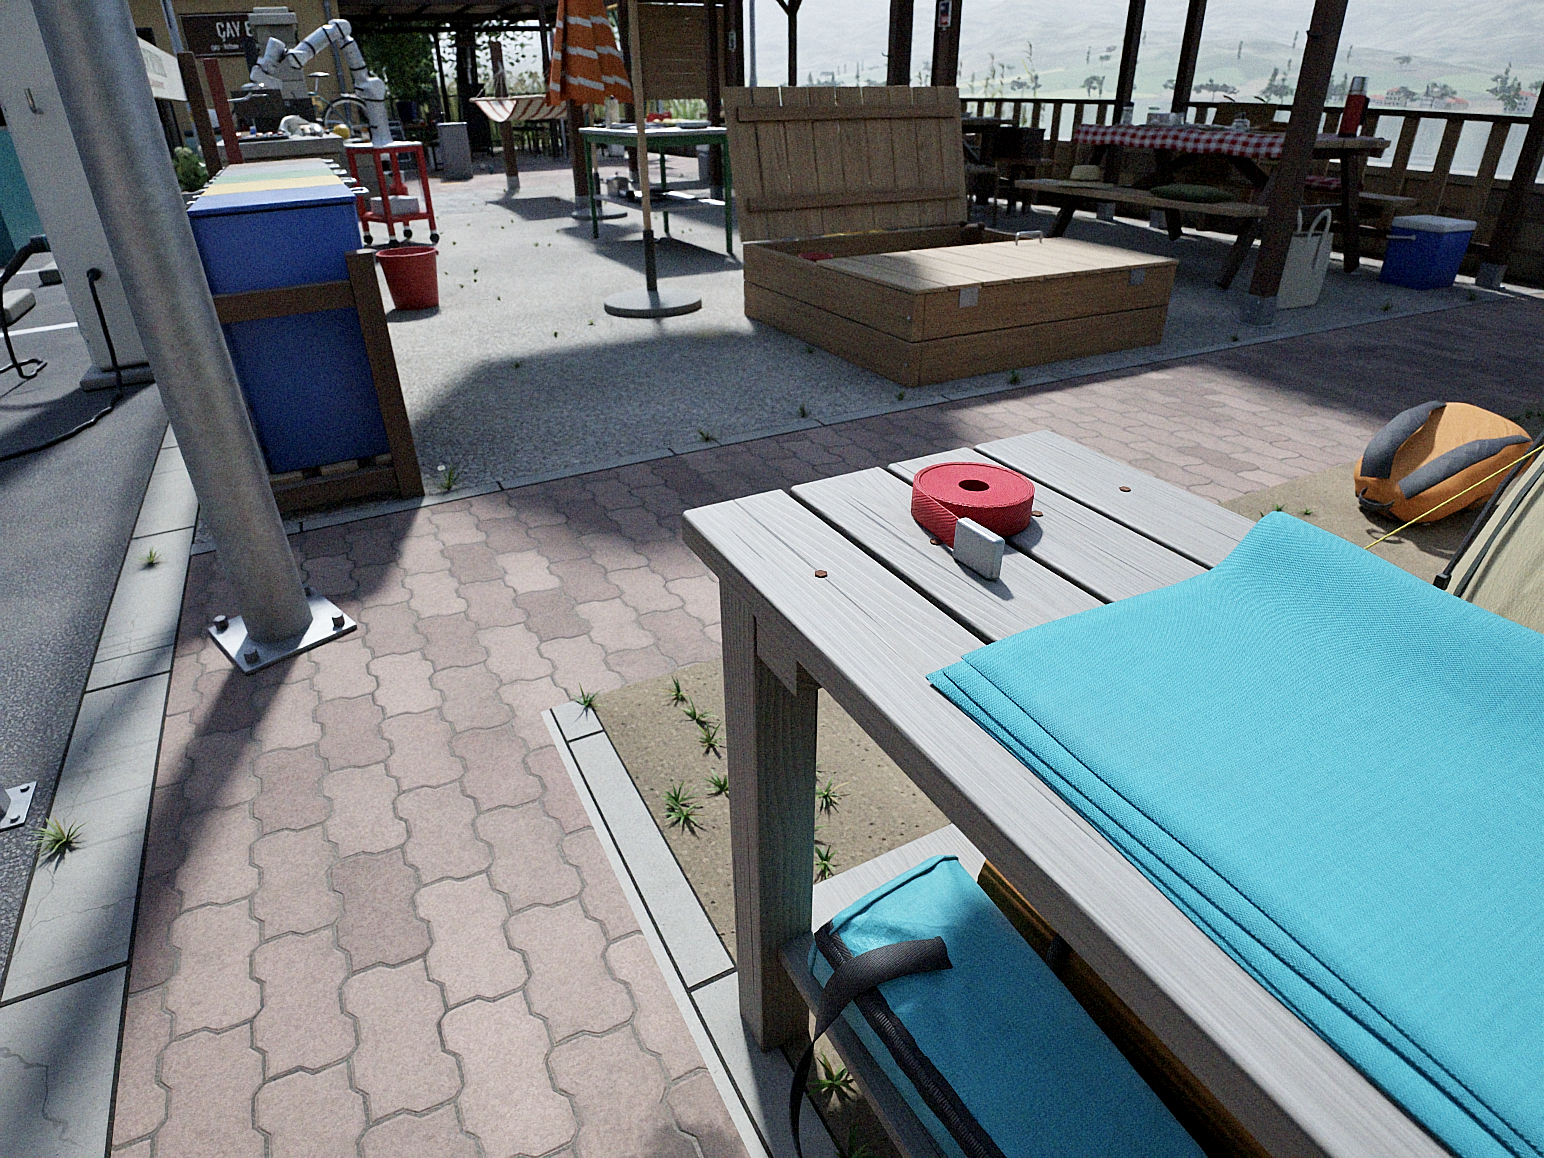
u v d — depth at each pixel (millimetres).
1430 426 2049
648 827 1206
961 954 680
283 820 1222
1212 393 2890
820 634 525
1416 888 339
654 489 2231
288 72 7109
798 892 807
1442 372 3128
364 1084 885
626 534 2008
